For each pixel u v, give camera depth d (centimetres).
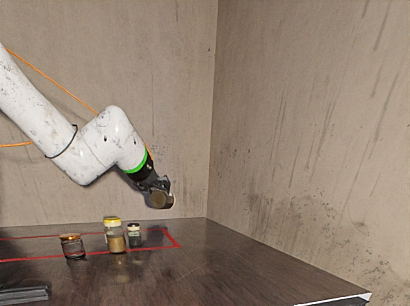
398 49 51.1
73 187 138.7
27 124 45.8
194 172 155.8
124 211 154.9
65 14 103.1
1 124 115.1
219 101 130.0
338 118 66.3
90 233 115.4
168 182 76.8
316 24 68.3
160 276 65.1
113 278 63.8
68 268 70.9
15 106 42.8
